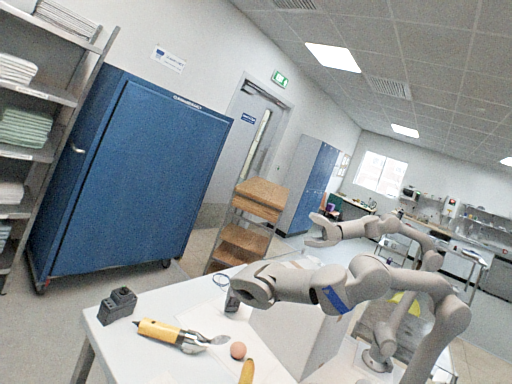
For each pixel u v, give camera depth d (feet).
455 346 7.644
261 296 1.440
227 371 1.872
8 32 3.776
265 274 1.511
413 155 21.269
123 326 1.852
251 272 1.584
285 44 10.508
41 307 3.681
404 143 21.906
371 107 15.107
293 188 13.802
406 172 21.067
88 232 4.246
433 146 18.987
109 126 4.335
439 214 18.921
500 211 17.156
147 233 5.457
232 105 9.626
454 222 18.271
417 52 7.087
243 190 7.268
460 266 15.600
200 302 2.594
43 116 3.984
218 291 2.932
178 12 6.762
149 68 6.474
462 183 18.944
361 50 8.415
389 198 20.952
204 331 2.206
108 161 4.404
